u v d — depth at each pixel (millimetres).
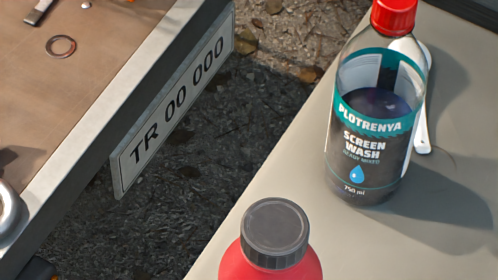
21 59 1313
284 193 1045
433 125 1070
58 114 1269
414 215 1023
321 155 1062
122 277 1873
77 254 1898
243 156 1971
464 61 1105
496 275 987
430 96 1087
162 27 1319
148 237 1906
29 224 1204
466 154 1051
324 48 2075
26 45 1323
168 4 1337
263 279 758
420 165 1049
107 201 1946
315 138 1072
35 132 1260
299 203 1038
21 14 1347
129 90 1277
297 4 2132
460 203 1026
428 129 1068
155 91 1335
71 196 1266
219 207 1924
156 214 1927
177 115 1418
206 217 1917
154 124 1364
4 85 1296
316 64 2058
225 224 1035
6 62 1312
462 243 1006
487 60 1104
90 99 1276
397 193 1036
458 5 2000
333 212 1031
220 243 1024
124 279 1871
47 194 1218
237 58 2077
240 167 1960
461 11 2008
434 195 1032
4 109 1279
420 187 1037
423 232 1014
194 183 1951
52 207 1235
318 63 2058
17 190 1224
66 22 1335
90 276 1878
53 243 1914
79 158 1238
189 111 2026
